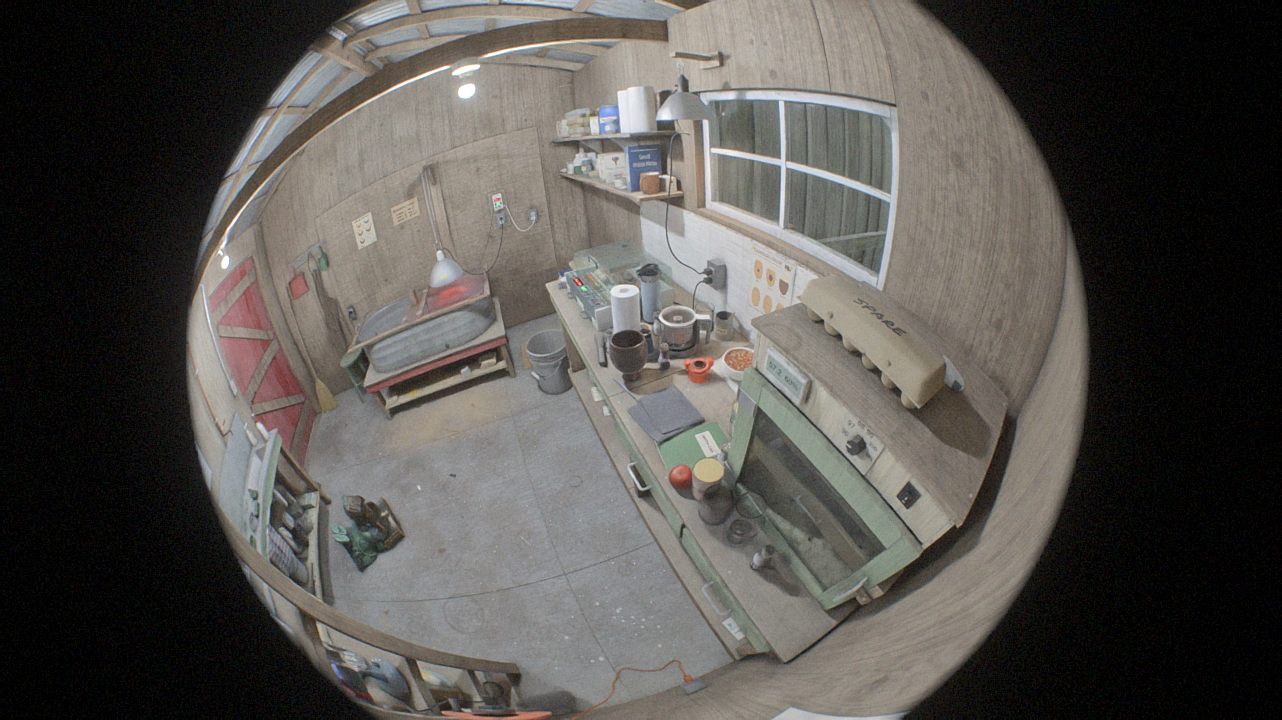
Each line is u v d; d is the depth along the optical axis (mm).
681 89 885
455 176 2201
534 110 2165
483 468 1944
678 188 1458
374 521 1339
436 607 1135
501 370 2709
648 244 1942
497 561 1442
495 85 1869
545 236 2868
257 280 1269
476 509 1701
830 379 449
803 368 506
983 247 354
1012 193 195
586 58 1917
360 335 1966
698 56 809
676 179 1442
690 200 1410
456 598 1214
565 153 2516
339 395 2549
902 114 395
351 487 1693
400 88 1428
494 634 1076
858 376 446
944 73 173
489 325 2440
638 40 938
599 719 508
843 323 472
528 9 869
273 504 925
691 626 1146
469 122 1983
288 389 1802
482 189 2379
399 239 2239
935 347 476
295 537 876
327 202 1634
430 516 1625
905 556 299
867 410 392
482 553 1471
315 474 1703
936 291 536
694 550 770
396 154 1813
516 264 2892
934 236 489
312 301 1979
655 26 895
